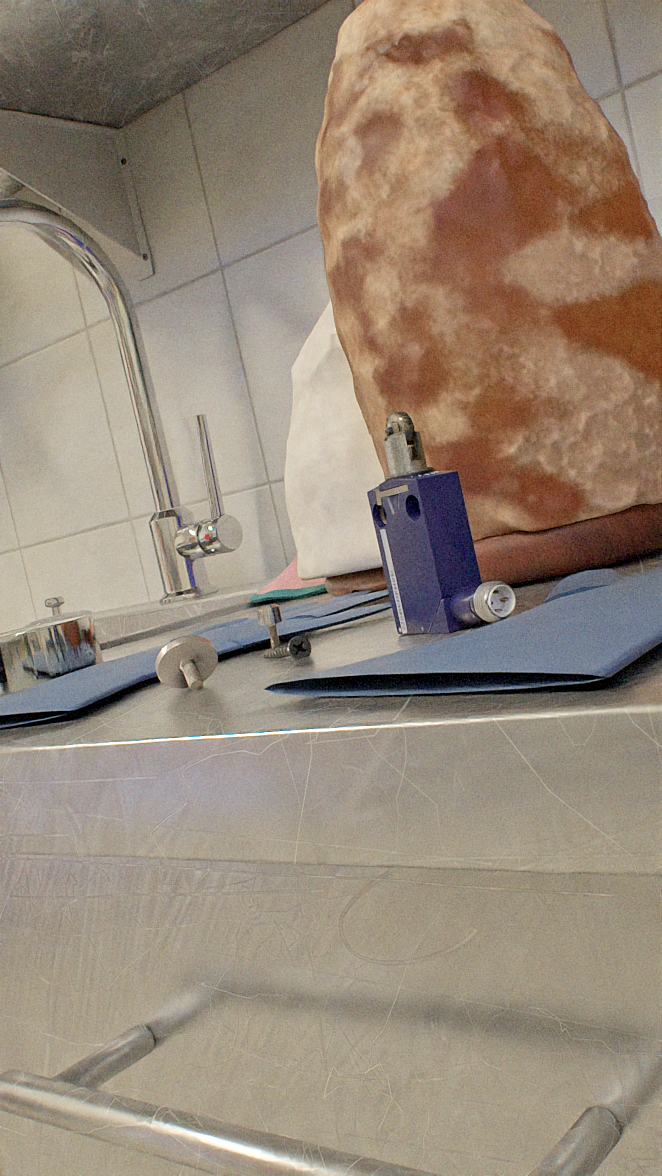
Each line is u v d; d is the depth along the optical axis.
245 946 0.319
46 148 1.011
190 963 0.335
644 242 0.442
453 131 0.417
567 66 0.447
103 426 1.166
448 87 0.420
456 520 0.348
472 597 0.336
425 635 0.352
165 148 1.044
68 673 0.473
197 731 0.261
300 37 0.930
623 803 0.191
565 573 0.440
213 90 0.997
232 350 1.038
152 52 0.924
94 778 0.281
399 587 0.362
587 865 0.198
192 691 0.339
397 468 0.353
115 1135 0.297
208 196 1.022
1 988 0.404
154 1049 0.354
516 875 0.257
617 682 0.210
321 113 0.931
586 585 0.340
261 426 1.033
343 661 0.332
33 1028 0.396
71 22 0.844
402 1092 0.291
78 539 1.224
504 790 0.206
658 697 0.189
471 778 0.210
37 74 0.917
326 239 0.468
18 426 1.253
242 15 0.894
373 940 0.288
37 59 0.891
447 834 0.216
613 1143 0.249
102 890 0.356
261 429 1.034
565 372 0.421
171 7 0.855
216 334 1.047
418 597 0.354
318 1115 0.313
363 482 0.557
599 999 0.249
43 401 1.219
